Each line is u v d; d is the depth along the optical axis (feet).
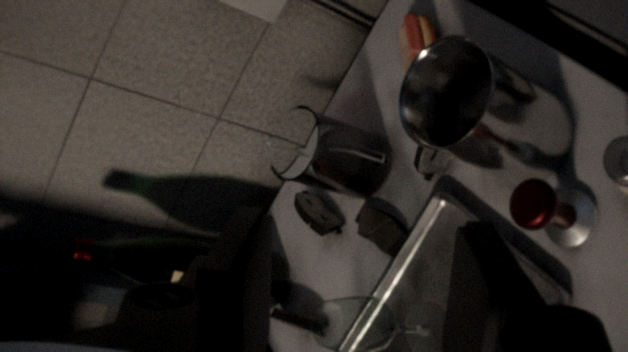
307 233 2.918
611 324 1.738
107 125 2.660
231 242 0.361
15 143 2.483
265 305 0.427
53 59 2.378
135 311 0.283
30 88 2.392
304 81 3.034
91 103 2.567
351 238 2.693
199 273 0.319
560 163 1.981
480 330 0.329
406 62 2.530
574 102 2.004
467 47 1.852
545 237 1.993
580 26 2.093
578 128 1.975
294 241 2.976
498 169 1.931
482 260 0.360
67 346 0.204
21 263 2.681
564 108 1.973
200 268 0.320
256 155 3.140
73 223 2.836
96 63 2.482
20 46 2.277
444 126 2.065
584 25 2.009
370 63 2.834
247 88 2.904
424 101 1.995
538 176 1.996
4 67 2.288
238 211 0.423
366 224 2.574
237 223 0.397
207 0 2.570
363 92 2.829
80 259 2.384
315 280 2.808
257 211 0.425
